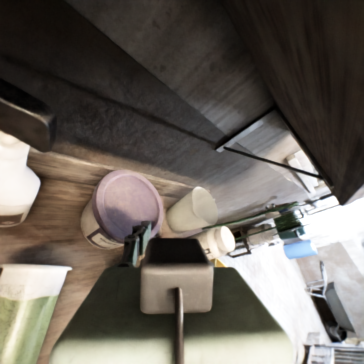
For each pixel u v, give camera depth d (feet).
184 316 0.218
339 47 0.169
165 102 0.935
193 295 0.223
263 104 1.133
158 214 1.230
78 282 1.001
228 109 1.102
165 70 0.783
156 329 0.196
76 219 1.172
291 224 4.925
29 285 0.665
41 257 0.933
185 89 0.899
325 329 11.651
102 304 0.232
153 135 1.144
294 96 0.494
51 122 0.494
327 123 0.362
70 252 1.049
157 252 0.263
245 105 1.104
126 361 0.168
